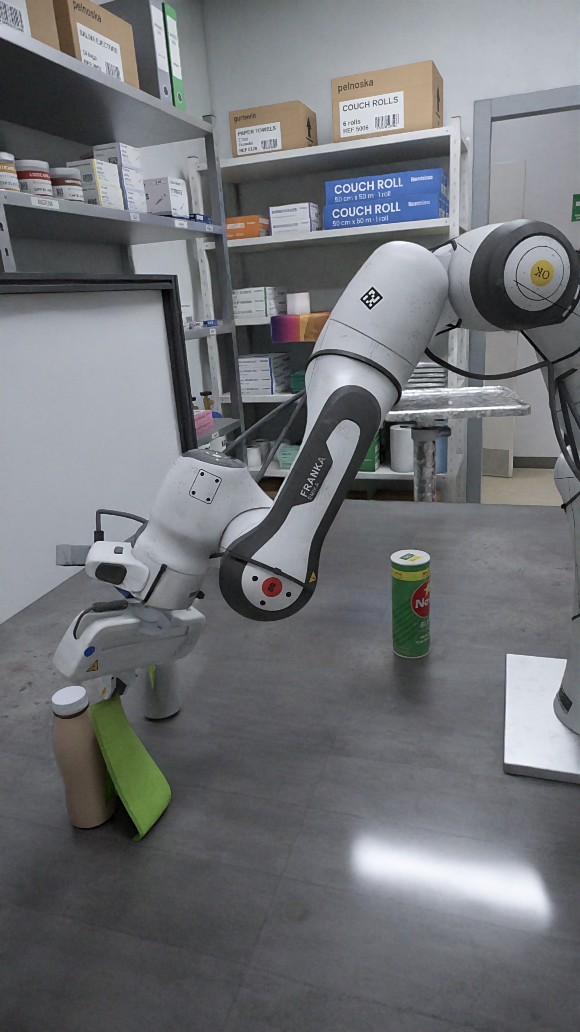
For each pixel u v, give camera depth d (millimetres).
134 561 714
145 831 784
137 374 1828
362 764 887
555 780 835
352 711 1000
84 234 2090
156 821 814
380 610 1308
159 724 1002
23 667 1190
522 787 827
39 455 1457
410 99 2624
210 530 709
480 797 816
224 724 991
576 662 887
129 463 1807
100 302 1651
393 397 685
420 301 659
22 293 1368
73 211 1625
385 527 1761
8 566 1379
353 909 680
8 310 1351
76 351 1567
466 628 1217
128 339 1778
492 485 4575
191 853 763
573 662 895
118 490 1760
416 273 653
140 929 675
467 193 2984
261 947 647
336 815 804
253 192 3344
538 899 677
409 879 710
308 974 618
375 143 2668
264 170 3035
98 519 828
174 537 702
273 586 639
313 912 680
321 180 3220
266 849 762
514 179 4100
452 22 2836
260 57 3125
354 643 1193
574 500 853
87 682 1128
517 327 652
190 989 612
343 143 2707
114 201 1822
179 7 2939
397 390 687
